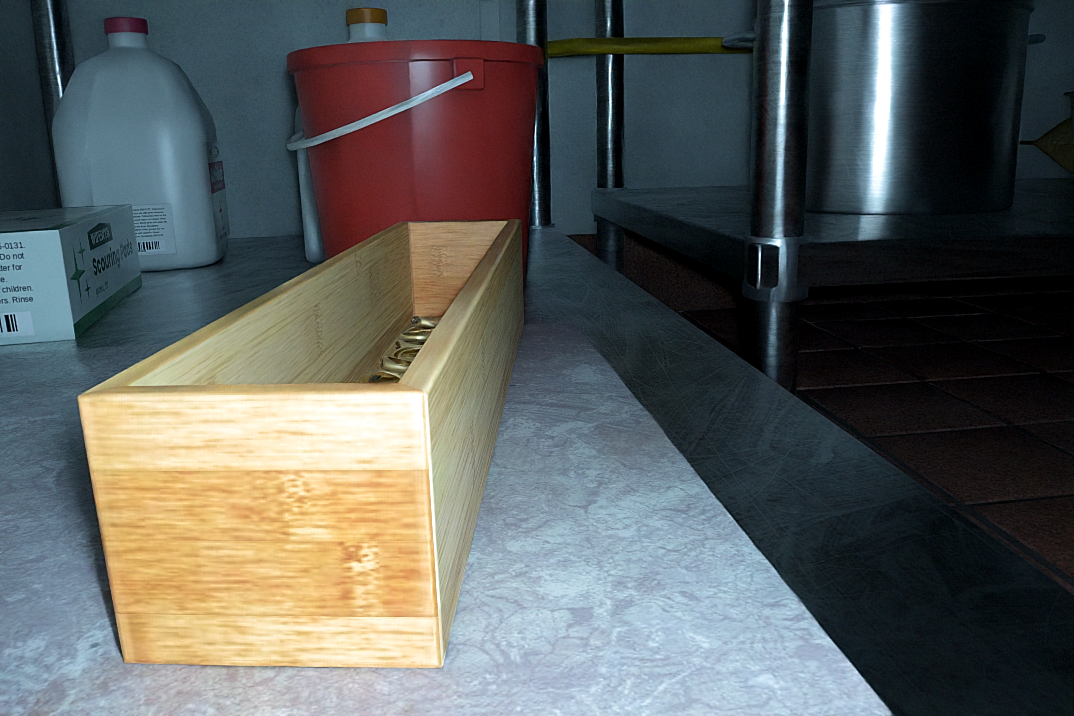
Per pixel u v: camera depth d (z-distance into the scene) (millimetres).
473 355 276
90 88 829
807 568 252
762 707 188
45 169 1145
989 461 741
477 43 593
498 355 369
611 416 385
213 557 198
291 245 1051
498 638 217
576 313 615
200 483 194
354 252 414
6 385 459
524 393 422
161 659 206
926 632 218
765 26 625
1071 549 582
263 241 1102
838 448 345
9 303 558
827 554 260
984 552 257
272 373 296
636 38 1174
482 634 219
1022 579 241
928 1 775
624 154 1322
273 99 1238
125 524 197
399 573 197
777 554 261
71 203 842
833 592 239
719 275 1381
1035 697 190
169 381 220
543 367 467
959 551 259
